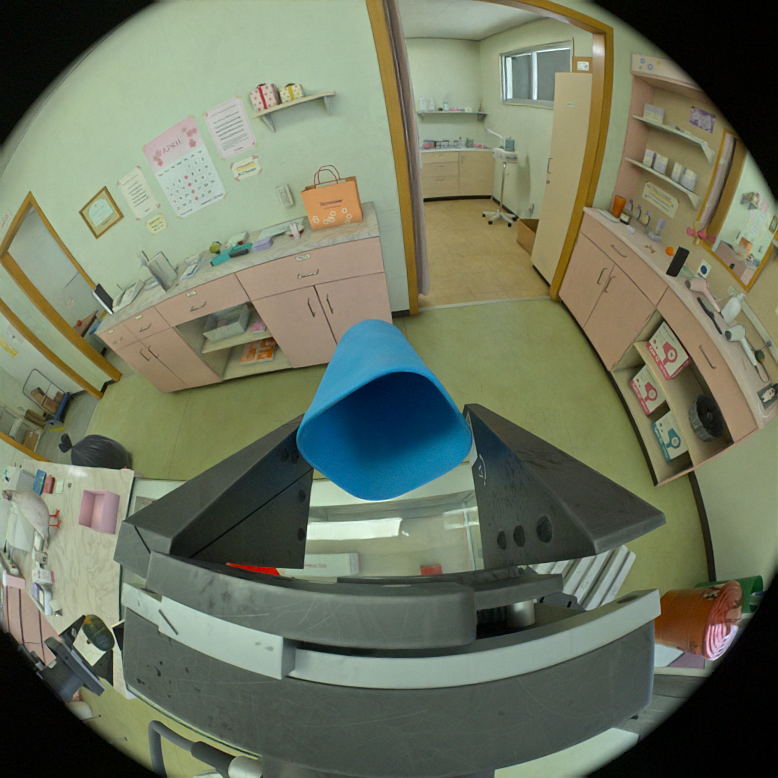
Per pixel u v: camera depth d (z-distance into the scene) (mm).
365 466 138
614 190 973
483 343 1708
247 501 64
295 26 404
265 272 1118
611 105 531
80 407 2241
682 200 593
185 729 452
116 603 316
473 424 107
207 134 774
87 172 635
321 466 111
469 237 2531
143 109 521
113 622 284
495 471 79
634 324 1030
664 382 899
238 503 60
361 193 1187
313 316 1330
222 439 1620
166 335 1348
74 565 360
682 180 508
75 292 2175
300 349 1587
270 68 570
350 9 355
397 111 814
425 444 134
